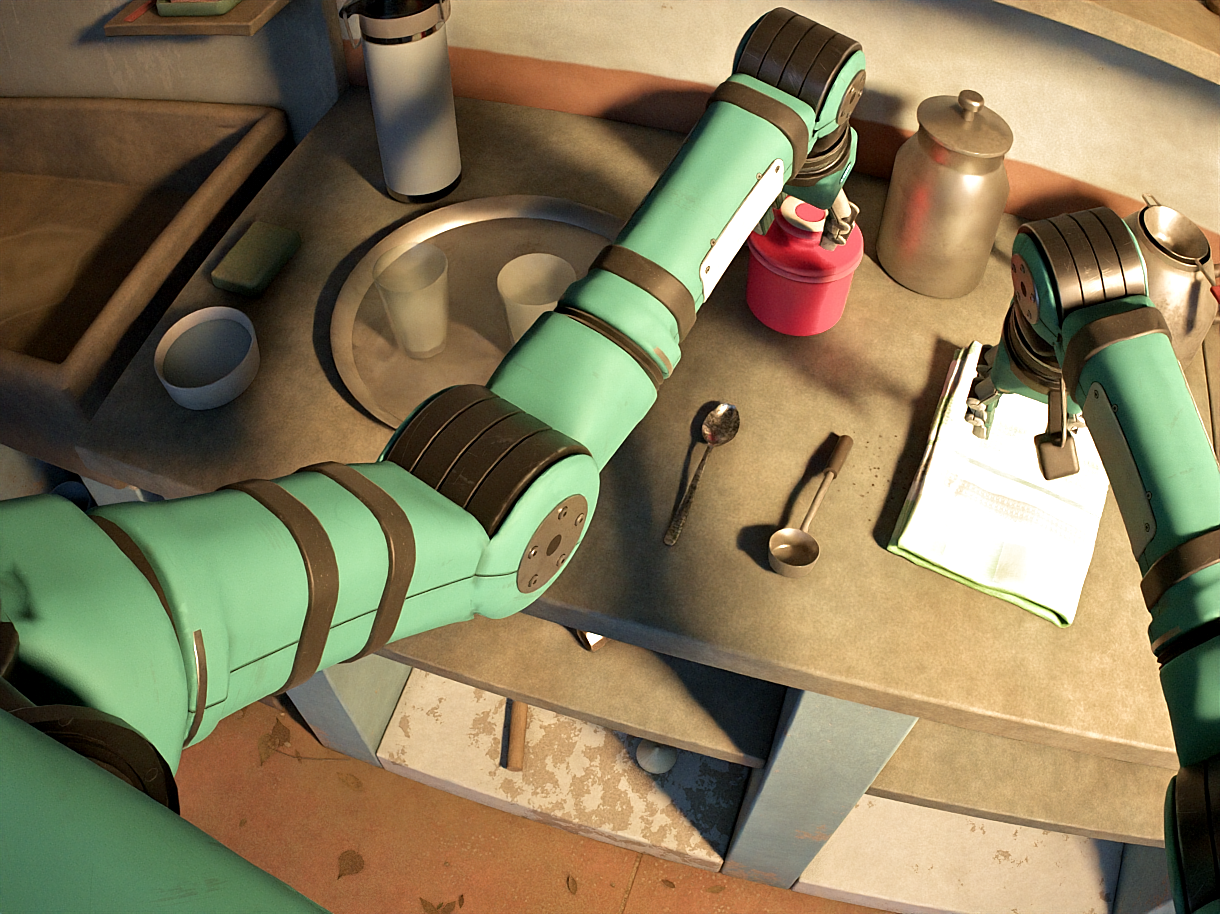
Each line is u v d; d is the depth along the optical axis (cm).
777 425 83.8
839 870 135.2
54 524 27.7
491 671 111.9
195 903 11.6
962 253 87.7
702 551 76.9
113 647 25.4
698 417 84.3
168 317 91.8
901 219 88.6
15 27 114.4
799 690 87.2
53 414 95.5
